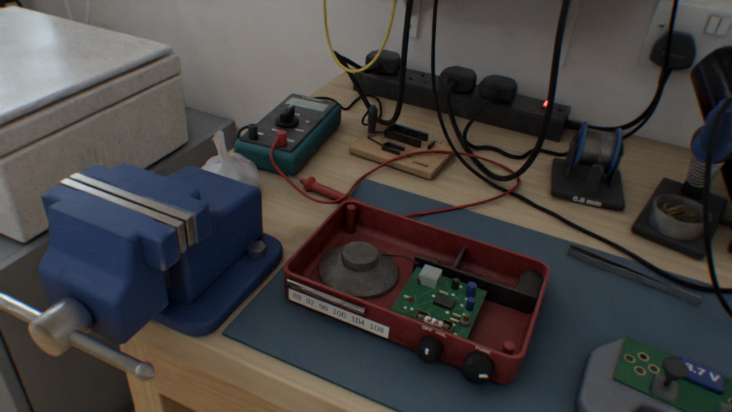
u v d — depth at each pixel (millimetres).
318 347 448
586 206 647
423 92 822
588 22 767
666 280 543
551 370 444
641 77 772
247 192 496
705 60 629
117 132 856
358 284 491
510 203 641
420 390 421
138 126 892
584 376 427
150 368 363
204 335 454
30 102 715
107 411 1016
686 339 481
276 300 487
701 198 648
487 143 757
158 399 607
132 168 444
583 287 527
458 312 465
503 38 826
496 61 847
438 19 853
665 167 735
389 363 440
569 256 564
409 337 442
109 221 387
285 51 997
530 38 810
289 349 444
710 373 424
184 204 409
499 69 851
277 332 458
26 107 709
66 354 881
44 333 375
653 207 598
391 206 615
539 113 773
